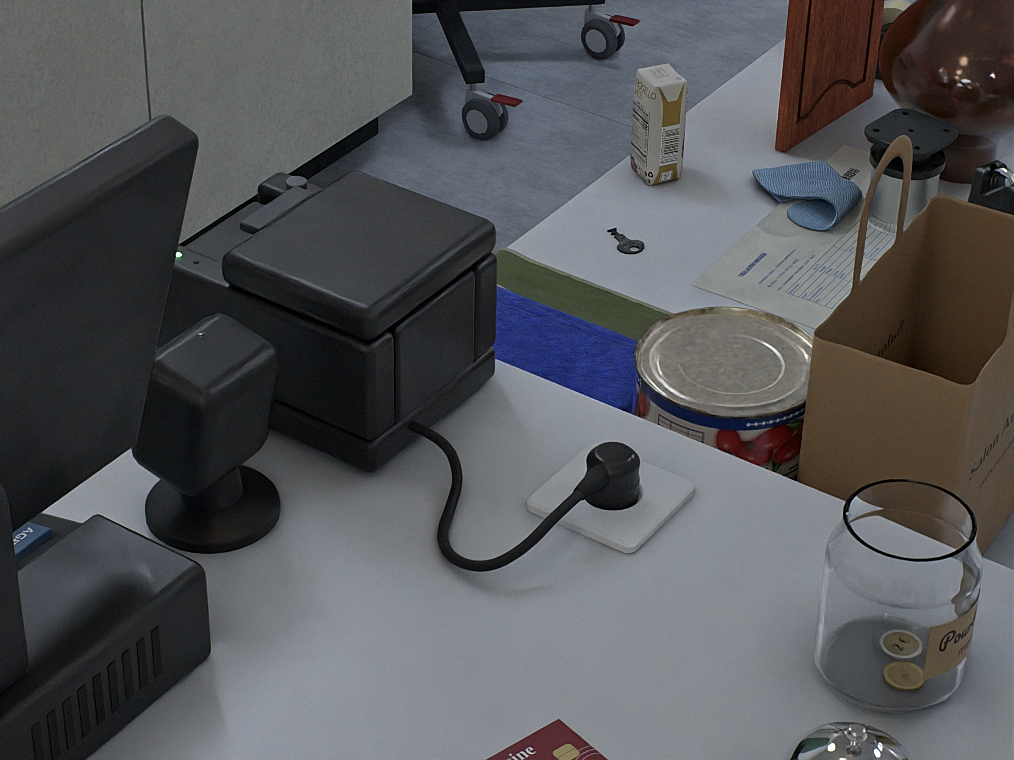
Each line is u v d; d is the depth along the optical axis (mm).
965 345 1803
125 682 1333
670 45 4034
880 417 1596
